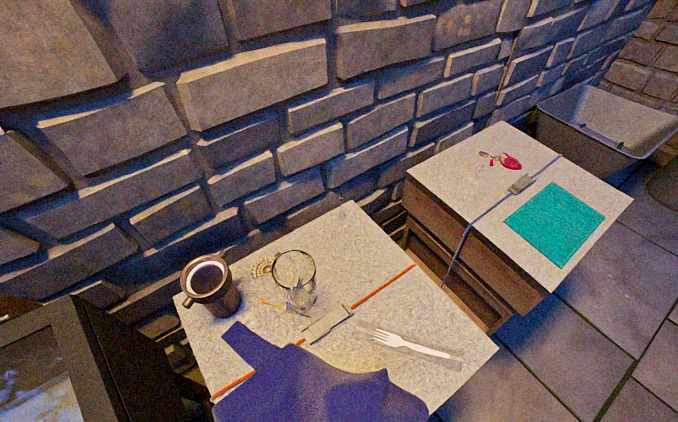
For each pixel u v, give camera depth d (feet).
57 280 2.227
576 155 5.195
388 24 2.613
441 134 4.488
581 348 4.478
